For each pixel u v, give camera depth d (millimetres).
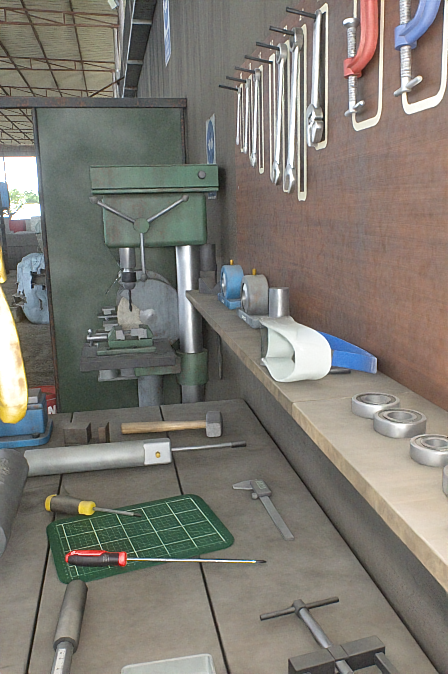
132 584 972
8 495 1076
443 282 683
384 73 793
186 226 2014
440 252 685
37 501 1259
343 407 719
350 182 926
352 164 914
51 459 1361
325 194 1036
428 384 730
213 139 2159
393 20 760
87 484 1332
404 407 713
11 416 408
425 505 481
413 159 732
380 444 605
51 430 1651
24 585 976
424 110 700
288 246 1271
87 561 1003
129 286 2073
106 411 1812
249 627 865
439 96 666
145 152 2814
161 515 1181
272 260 1405
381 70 800
